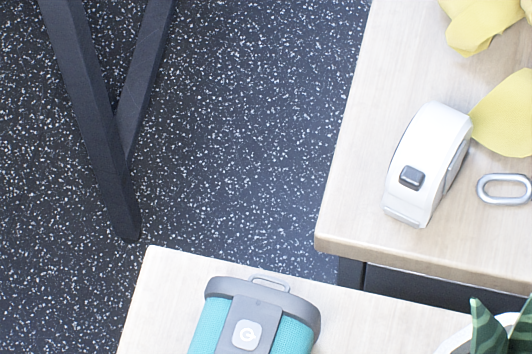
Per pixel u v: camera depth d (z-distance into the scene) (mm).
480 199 996
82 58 1458
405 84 1035
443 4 1029
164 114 2029
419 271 1006
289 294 898
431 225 993
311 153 2000
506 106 1010
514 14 1009
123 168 1757
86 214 1973
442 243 987
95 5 2100
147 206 1976
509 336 749
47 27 1410
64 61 1473
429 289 1035
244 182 1986
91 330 1909
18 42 2080
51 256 1951
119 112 1793
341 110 2025
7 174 1999
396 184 954
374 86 1035
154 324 970
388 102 1030
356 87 1035
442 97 1030
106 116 1612
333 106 2027
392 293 1061
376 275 1034
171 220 1967
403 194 959
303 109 2027
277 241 1951
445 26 1053
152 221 1967
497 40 1047
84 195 1984
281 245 1949
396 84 1035
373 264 1017
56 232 1964
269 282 980
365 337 963
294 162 1996
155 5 1851
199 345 897
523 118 1009
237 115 2026
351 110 1028
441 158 937
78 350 1898
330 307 972
